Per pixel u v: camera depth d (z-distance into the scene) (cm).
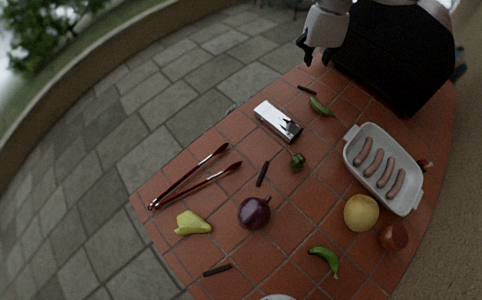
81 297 88.1
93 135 159.3
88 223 118.2
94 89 197.0
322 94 55.7
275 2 267.7
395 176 41.2
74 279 94.7
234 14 248.0
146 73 194.0
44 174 144.0
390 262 32.2
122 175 136.1
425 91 35.6
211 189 44.6
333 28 31.7
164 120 157.5
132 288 96.2
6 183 139.3
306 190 42.8
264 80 170.0
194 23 244.2
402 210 35.3
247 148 48.9
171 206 43.2
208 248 38.4
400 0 14.5
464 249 17.6
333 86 57.2
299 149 47.7
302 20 228.8
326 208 40.4
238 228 40.1
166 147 144.5
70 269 98.5
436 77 30.1
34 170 148.2
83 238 112.1
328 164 45.2
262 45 198.5
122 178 134.9
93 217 120.6
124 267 103.2
